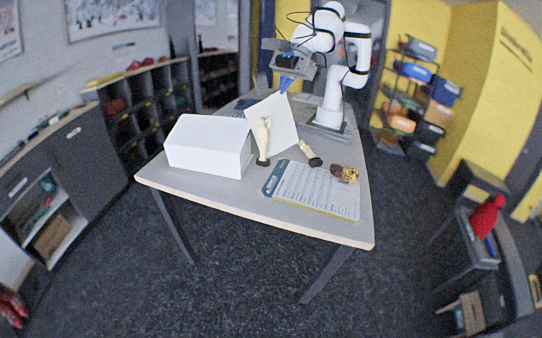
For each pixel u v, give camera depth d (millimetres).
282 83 517
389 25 1589
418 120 1805
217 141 567
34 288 713
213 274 1090
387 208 1504
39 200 895
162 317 858
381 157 2144
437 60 1560
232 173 593
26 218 740
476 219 705
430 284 938
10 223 617
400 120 1800
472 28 701
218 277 1077
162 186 580
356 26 460
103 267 1024
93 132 1053
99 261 1051
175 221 822
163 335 781
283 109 573
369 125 2689
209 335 816
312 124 827
